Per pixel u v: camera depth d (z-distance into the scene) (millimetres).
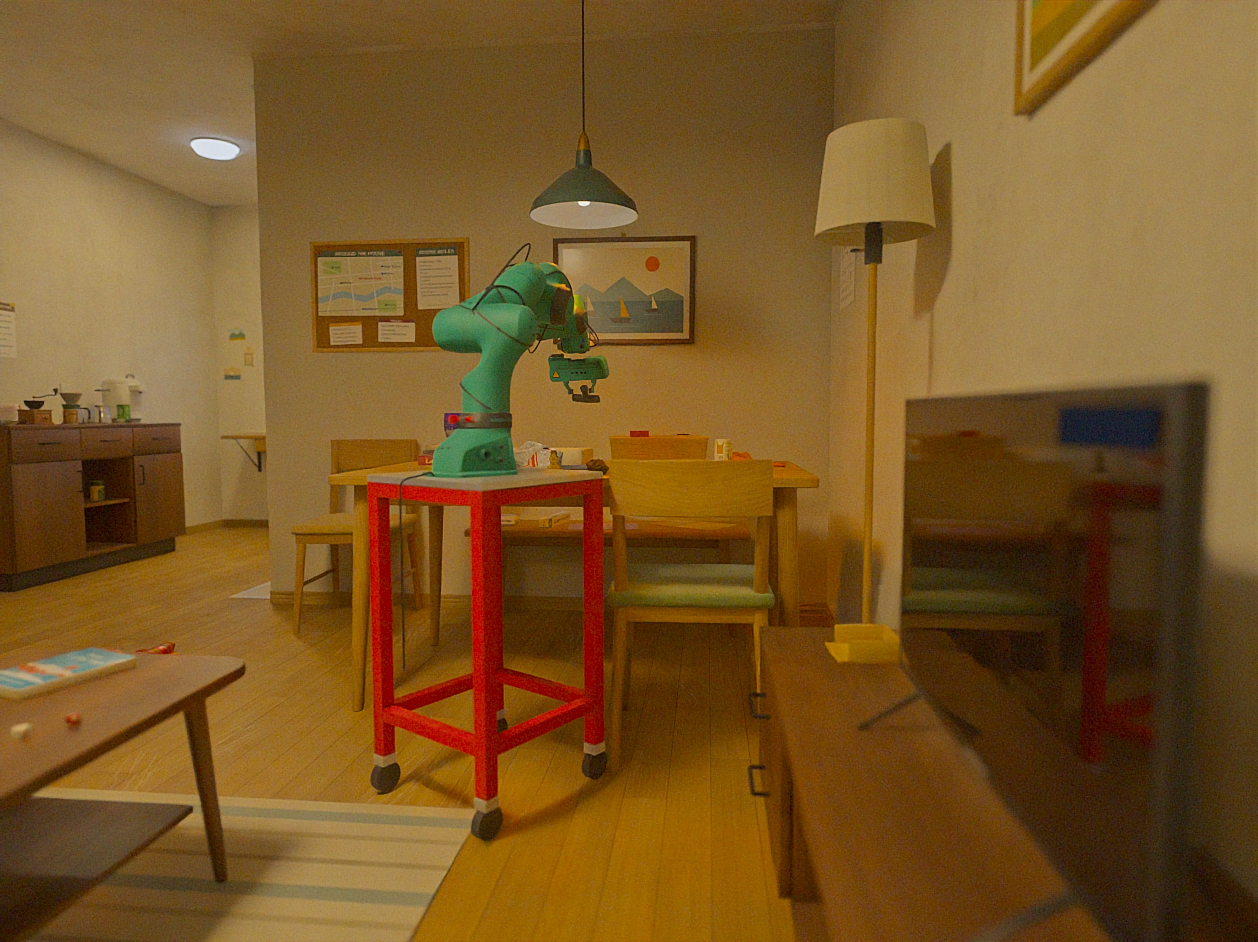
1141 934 551
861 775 994
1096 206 1077
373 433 3636
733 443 3466
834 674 1380
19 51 3530
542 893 1465
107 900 1437
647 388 3489
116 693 1338
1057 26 1157
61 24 3289
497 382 1787
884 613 2349
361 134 3545
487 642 1609
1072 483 659
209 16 3230
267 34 3386
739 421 3457
